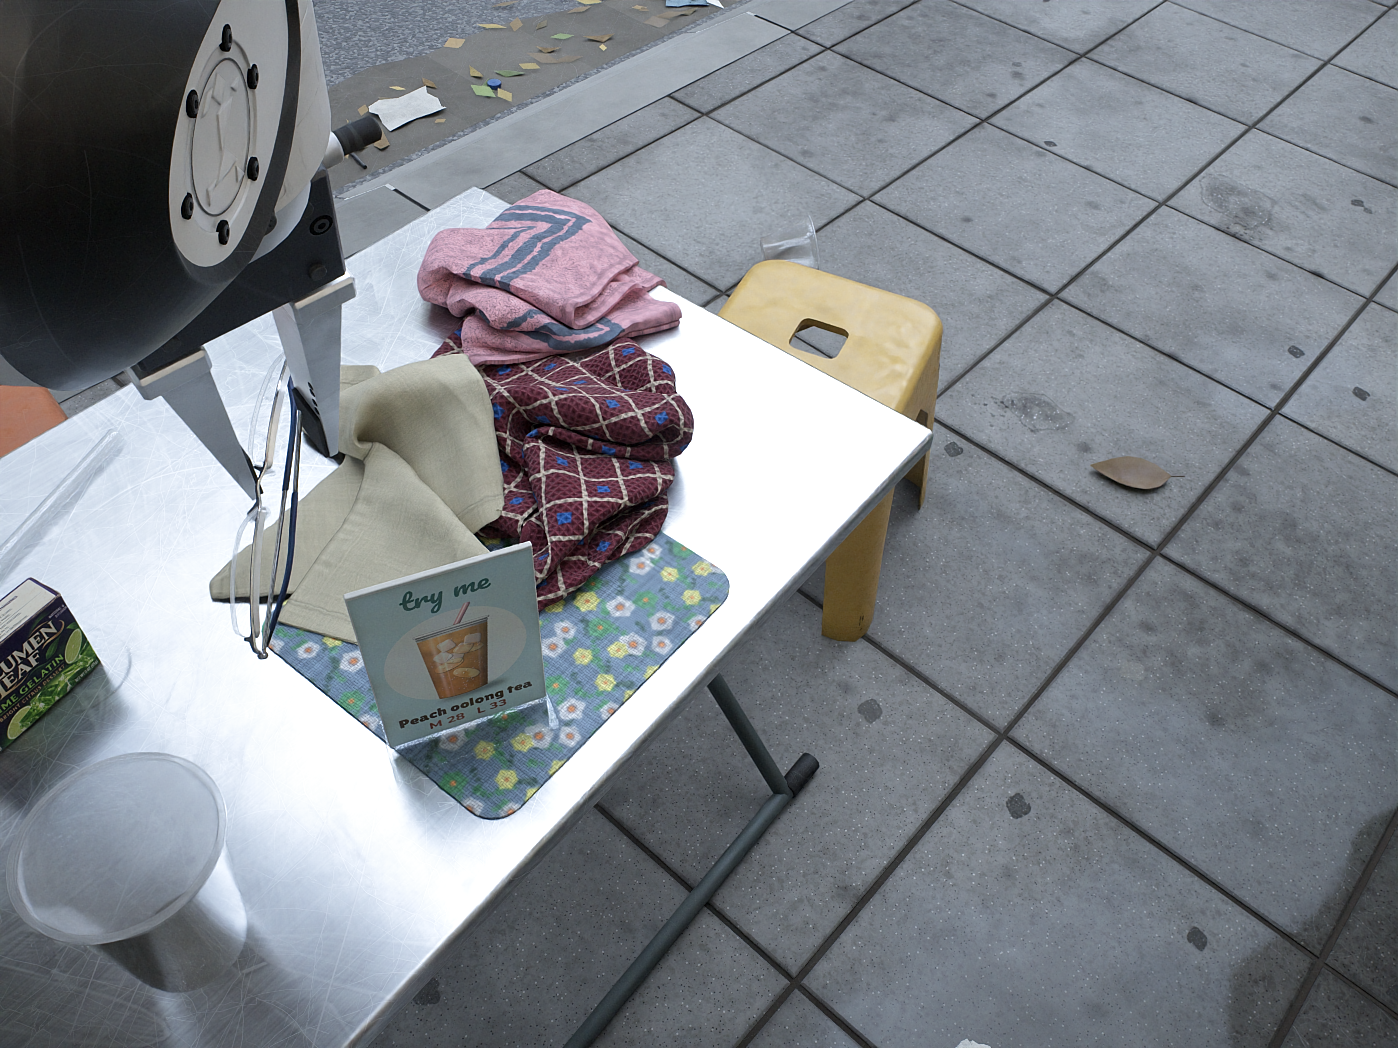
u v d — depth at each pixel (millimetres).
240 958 620
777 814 1281
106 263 180
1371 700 1445
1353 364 1879
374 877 654
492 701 706
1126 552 1586
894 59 2461
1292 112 2411
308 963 621
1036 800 1327
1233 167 2255
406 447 840
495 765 701
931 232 2060
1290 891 1272
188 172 191
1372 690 1455
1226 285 2000
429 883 653
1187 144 2304
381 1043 1116
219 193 206
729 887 1237
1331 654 1492
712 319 995
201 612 765
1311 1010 1188
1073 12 2658
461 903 647
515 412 835
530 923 1200
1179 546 1596
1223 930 1238
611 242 1028
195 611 765
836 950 1200
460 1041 1121
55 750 694
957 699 1414
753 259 1970
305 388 464
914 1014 1162
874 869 1260
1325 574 1579
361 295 988
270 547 783
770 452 893
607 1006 1128
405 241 1042
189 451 859
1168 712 1416
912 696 1410
